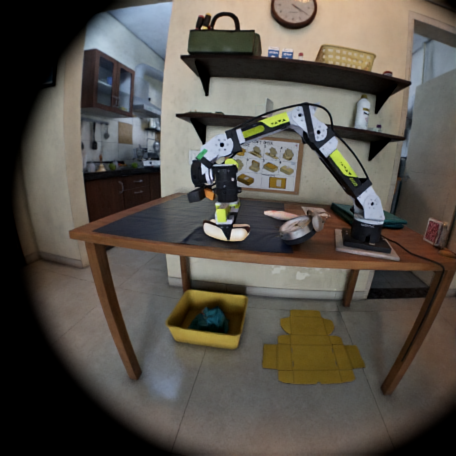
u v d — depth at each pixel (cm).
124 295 117.8
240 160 115.8
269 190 120.7
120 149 234.0
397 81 84.8
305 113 45.5
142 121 270.9
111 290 57.8
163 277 146.1
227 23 96.0
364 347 99.3
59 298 98.9
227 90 106.5
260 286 139.1
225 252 48.3
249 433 56.0
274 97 108.0
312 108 46.2
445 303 137.1
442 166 156.7
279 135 113.6
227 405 65.4
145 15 174.6
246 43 77.5
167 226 60.2
